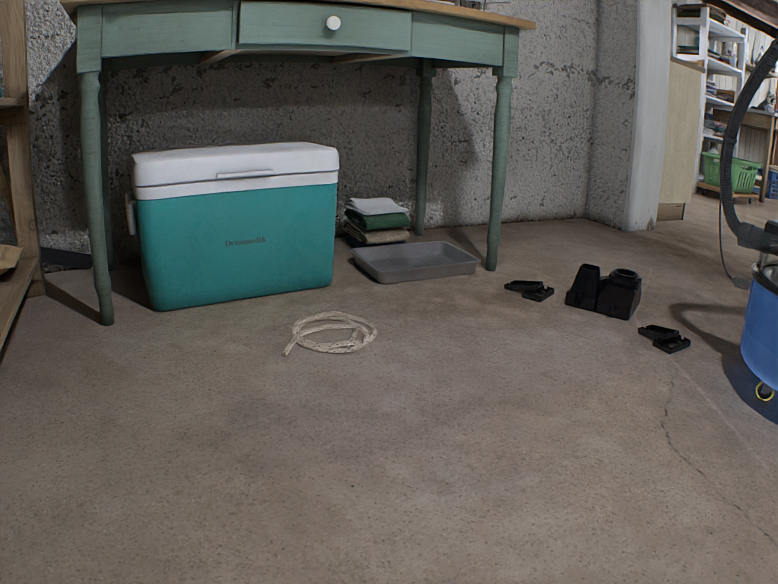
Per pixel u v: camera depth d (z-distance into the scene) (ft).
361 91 6.011
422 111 6.152
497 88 4.844
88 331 3.795
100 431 2.634
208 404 2.994
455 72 6.468
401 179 6.644
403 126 6.396
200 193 4.000
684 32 12.823
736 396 3.130
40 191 4.748
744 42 12.318
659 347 3.837
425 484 2.438
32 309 4.129
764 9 13.183
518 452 2.675
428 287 4.974
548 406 3.096
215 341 3.766
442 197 7.008
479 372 3.484
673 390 3.246
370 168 6.393
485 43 4.542
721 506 2.149
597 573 1.864
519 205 7.663
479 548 2.045
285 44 3.791
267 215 4.346
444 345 3.848
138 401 2.957
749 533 1.950
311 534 2.101
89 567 1.751
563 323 4.279
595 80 7.557
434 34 4.298
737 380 3.340
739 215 10.375
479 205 7.337
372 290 4.851
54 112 4.545
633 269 5.804
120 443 2.560
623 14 6.715
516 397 3.194
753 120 13.028
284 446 2.673
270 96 5.564
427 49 4.321
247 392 3.147
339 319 4.178
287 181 4.318
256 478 2.420
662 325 4.286
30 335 3.651
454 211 7.179
